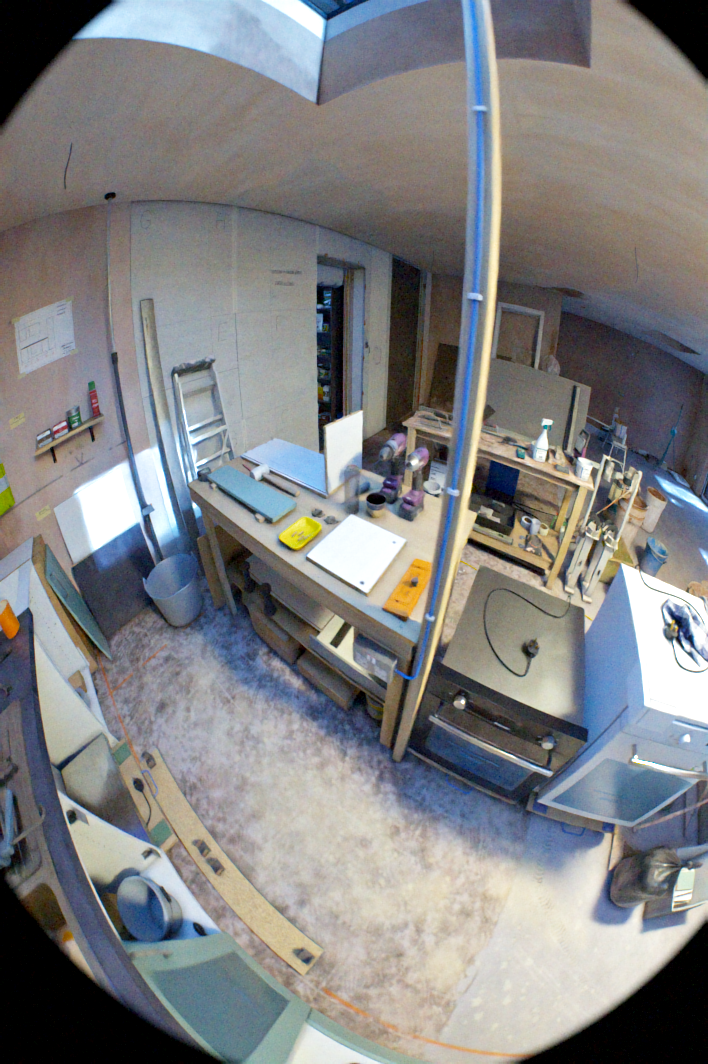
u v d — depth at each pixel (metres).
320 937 0.509
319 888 0.683
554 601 1.073
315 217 2.192
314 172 1.335
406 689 1.190
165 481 1.876
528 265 2.870
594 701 0.729
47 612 0.829
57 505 1.105
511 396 4.534
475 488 3.132
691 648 0.497
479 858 0.763
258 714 1.302
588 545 1.823
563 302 4.437
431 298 5.182
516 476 2.510
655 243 0.926
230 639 1.649
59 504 1.115
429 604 0.688
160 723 1.115
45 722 0.511
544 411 4.262
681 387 4.030
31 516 0.933
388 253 3.593
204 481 1.410
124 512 1.563
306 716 1.332
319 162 1.215
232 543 1.772
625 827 0.623
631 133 0.340
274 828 0.866
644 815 0.473
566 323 5.491
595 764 0.574
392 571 0.976
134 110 0.347
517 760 0.702
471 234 0.364
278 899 0.616
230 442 2.119
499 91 0.502
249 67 0.412
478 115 0.255
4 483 0.705
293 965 0.383
